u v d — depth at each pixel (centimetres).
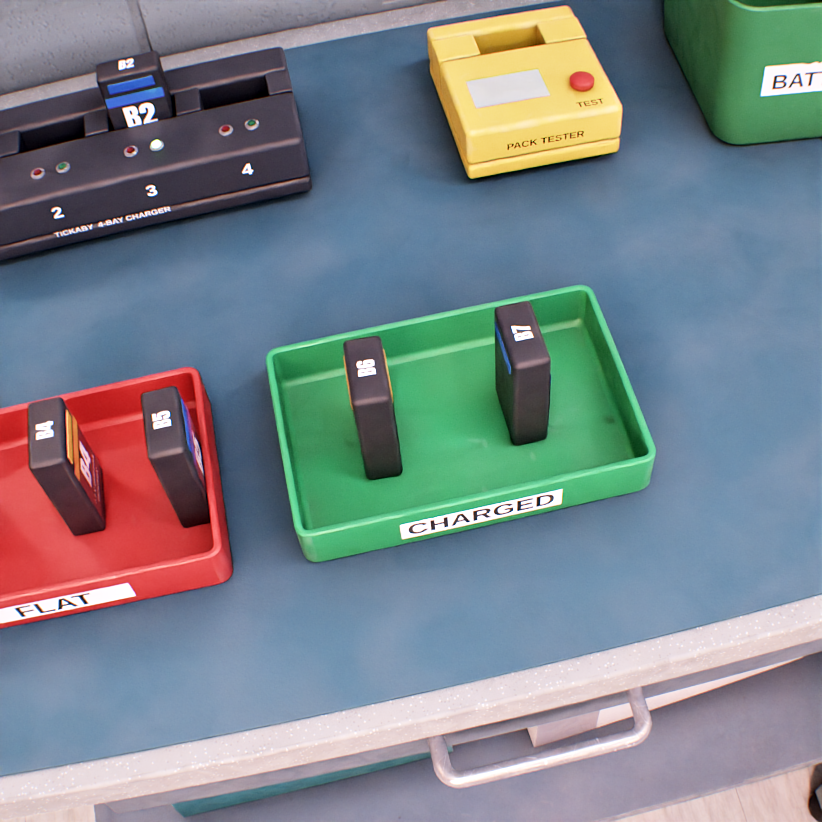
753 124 76.0
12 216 72.7
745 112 74.9
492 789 115.6
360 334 66.6
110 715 58.0
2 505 65.3
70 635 60.7
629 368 68.1
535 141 74.8
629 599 59.7
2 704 58.6
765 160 77.4
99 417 67.7
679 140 79.0
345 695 57.9
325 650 59.3
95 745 57.1
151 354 71.3
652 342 69.1
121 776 56.3
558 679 57.7
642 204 75.6
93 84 87.8
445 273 73.3
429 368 68.6
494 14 88.6
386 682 58.1
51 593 58.7
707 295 70.9
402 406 67.2
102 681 59.1
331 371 68.8
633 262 72.8
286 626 60.3
